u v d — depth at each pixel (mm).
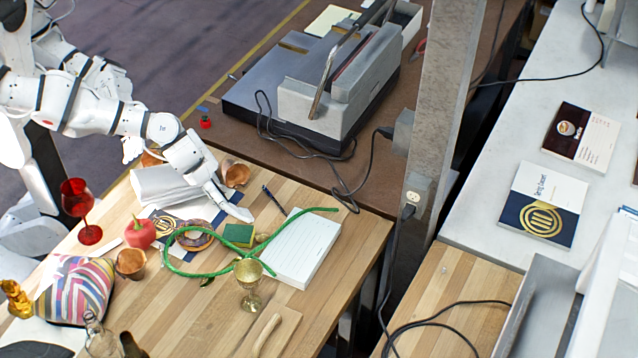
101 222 1819
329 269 1733
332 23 2503
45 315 1532
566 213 1862
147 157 1956
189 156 1635
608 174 1999
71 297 1519
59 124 1557
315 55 2024
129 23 4092
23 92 1537
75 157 3262
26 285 1664
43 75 1557
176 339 1577
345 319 2106
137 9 4206
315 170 1977
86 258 1598
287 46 2259
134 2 4266
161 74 3732
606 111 2211
